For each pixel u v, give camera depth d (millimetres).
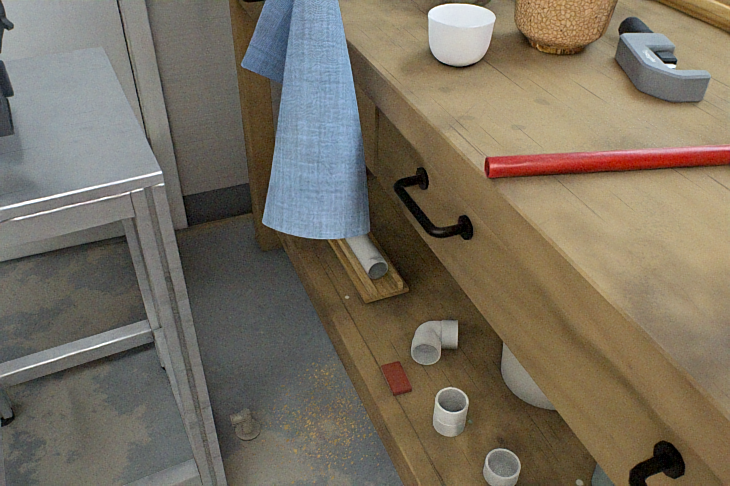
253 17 1304
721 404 336
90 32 1514
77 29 1500
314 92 596
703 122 575
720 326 380
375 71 655
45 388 1442
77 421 1376
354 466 1302
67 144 818
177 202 1843
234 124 1786
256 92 1534
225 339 1563
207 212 1912
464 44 629
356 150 638
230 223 1922
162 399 1423
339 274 1447
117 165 781
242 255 1808
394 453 1143
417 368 1240
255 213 1761
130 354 1522
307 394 1439
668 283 408
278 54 623
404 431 1130
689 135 556
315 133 610
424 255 1503
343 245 1479
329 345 1553
